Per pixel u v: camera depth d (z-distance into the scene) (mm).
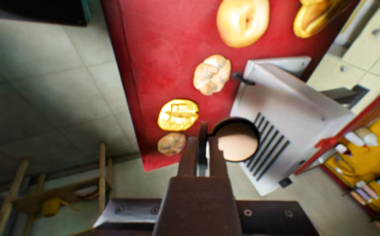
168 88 360
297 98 289
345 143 1584
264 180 420
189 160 145
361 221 1531
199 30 297
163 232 54
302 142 298
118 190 1531
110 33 251
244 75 410
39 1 633
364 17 1365
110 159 1723
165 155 538
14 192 1173
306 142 291
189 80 366
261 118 379
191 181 76
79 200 1419
